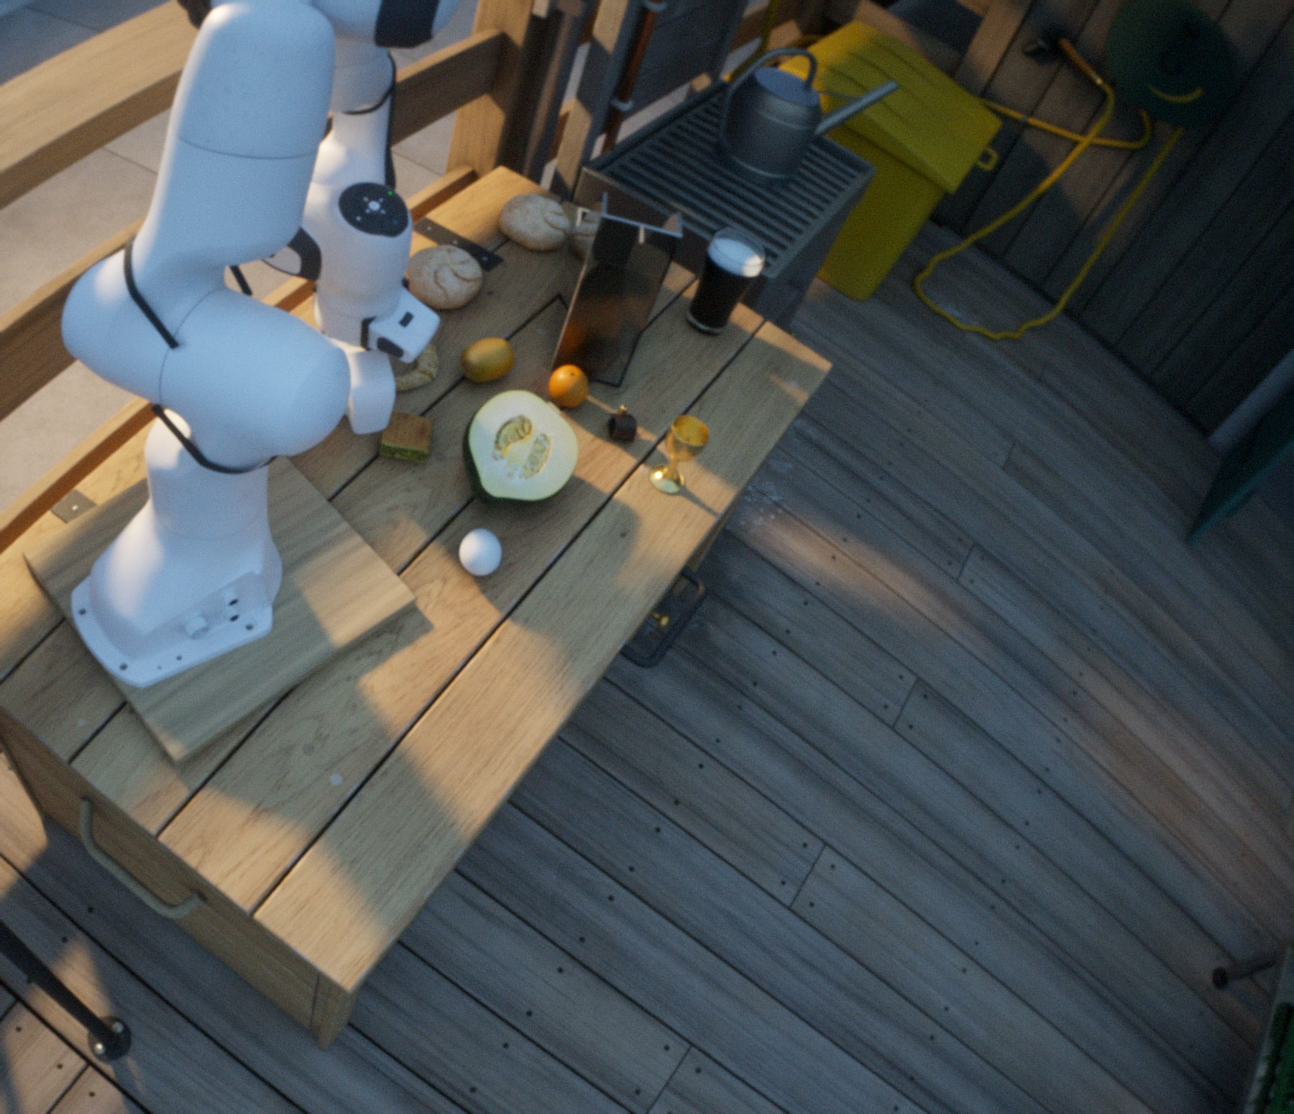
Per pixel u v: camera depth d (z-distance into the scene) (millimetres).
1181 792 1952
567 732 1780
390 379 1105
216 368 742
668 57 1608
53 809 1476
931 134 1948
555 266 1386
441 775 1066
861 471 2128
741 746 1818
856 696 1897
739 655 1891
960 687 1947
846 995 1669
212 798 1023
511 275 1365
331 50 592
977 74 2155
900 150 1914
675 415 1302
